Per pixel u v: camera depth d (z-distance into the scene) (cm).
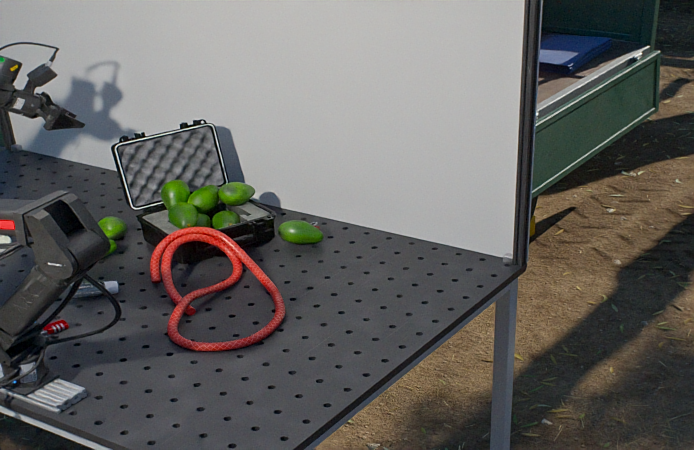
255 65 221.0
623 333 326.9
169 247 205.0
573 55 393.6
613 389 299.4
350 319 191.7
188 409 167.5
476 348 321.5
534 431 282.8
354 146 218.0
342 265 211.2
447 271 207.5
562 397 296.7
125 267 213.1
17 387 170.1
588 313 338.7
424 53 198.1
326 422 163.3
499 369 222.0
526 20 181.8
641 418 286.6
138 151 220.7
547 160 357.7
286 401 168.7
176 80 235.0
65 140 265.4
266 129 228.3
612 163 453.8
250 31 217.2
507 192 203.9
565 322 334.0
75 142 263.8
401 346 183.3
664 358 313.2
